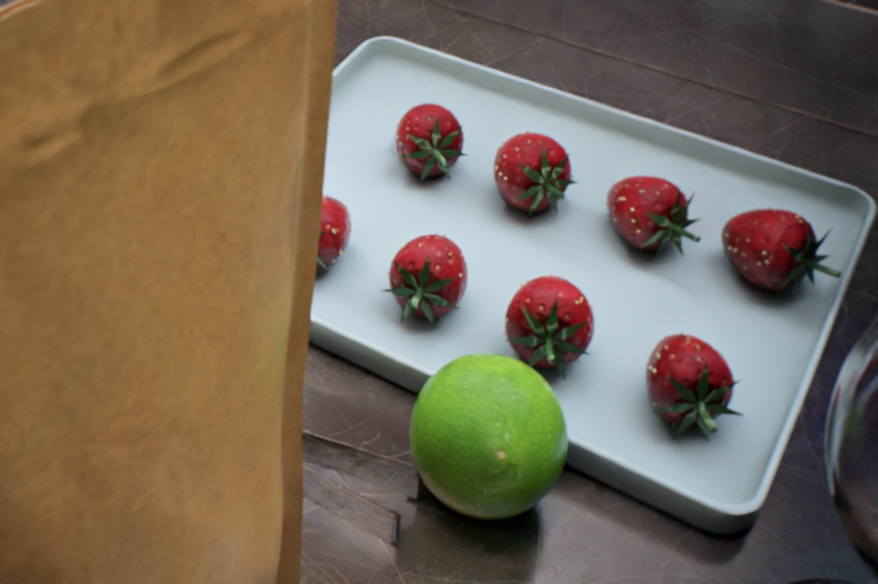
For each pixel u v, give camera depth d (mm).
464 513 385
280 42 237
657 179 483
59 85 200
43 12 192
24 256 210
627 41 603
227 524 282
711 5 566
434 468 379
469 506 378
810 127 561
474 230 510
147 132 220
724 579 381
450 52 623
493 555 391
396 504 408
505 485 369
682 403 408
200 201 238
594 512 402
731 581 380
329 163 549
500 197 526
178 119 224
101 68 205
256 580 304
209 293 250
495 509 376
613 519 400
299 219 276
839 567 382
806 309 466
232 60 229
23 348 218
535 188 498
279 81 243
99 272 223
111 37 204
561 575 384
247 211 251
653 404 416
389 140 561
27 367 220
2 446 223
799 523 395
